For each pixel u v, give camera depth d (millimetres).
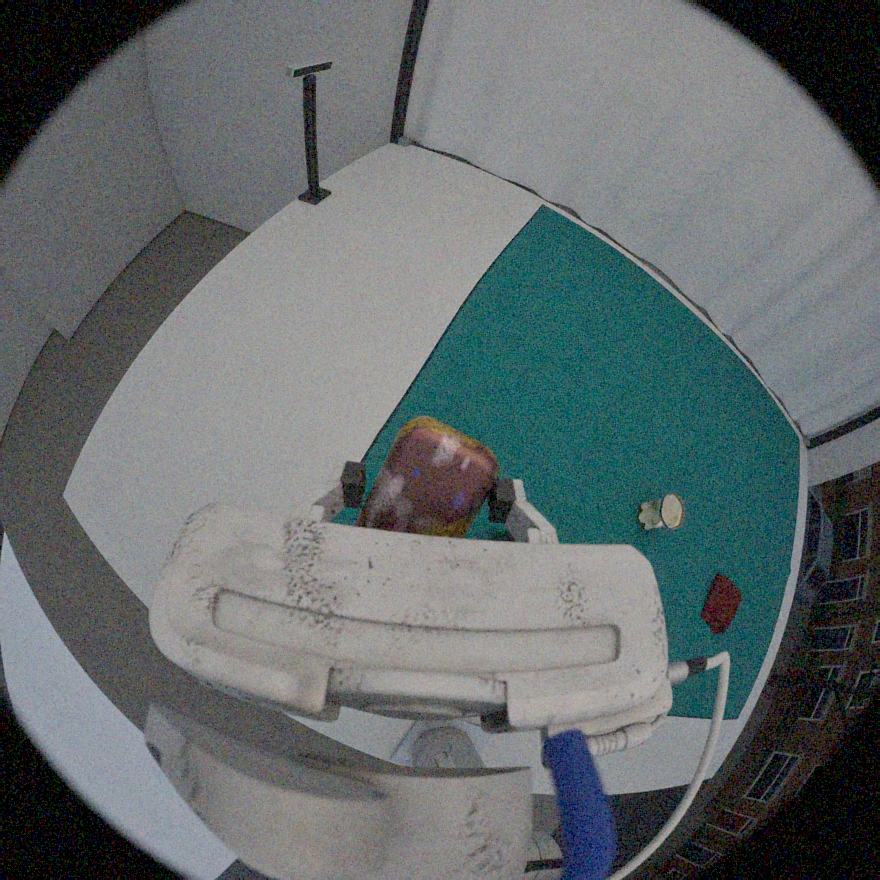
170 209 1522
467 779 50
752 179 374
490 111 619
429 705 81
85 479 403
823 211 249
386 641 97
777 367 727
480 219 719
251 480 477
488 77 521
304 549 116
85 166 578
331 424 523
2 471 858
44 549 899
